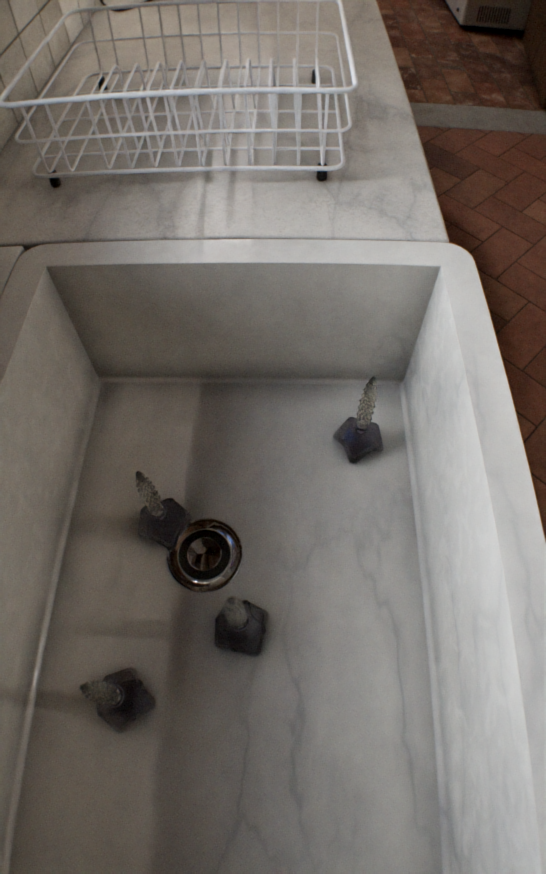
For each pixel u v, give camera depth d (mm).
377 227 602
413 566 607
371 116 740
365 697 534
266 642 567
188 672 552
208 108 762
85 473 680
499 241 1931
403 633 568
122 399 740
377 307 626
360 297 613
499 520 413
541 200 2074
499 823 355
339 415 718
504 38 3004
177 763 505
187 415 723
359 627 573
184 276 594
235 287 607
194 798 487
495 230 1965
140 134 591
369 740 512
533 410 1532
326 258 575
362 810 478
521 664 355
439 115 2439
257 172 666
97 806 483
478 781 404
